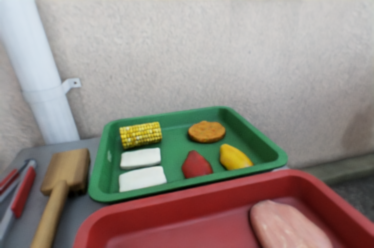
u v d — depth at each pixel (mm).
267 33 643
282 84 737
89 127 647
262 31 637
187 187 315
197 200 278
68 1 498
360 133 947
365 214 780
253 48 654
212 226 274
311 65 729
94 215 255
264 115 779
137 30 559
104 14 526
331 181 908
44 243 233
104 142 413
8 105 568
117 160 419
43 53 459
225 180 327
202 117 542
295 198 303
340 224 245
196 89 671
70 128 548
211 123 518
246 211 292
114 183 358
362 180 937
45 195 316
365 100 863
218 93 695
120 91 620
